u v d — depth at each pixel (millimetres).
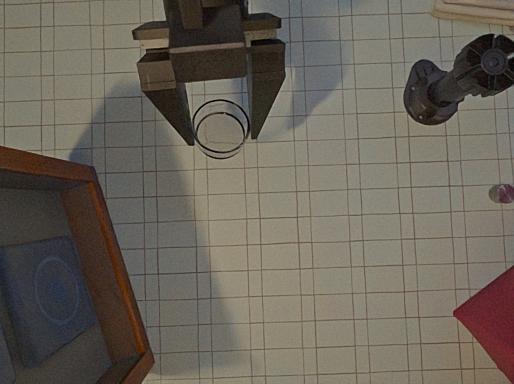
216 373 461
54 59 480
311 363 461
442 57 479
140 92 478
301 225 469
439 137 474
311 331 463
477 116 476
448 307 464
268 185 472
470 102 476
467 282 465
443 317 463
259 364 461
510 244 468
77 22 482
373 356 461
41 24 482
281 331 463
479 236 468
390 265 467
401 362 461
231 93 477
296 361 461
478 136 474
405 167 473
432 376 460
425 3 483
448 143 474
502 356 392
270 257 467
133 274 467
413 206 470
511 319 383
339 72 479
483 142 474
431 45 480
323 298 465
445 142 474
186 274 467
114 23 482
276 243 468
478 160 473
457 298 465
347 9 483
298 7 483
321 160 473
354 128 475
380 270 466
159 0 484
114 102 477
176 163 473
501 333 377
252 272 466
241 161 473
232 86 478
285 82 478
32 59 480
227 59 196
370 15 482
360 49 480
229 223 469
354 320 463
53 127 476
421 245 468
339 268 467
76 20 483
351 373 460
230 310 464
